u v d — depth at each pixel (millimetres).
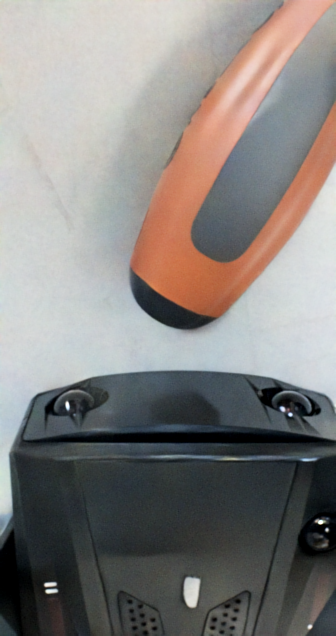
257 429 135
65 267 154
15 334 158
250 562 136
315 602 143
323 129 121
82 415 140
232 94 123
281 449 132
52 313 157
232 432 135
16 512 137
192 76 143
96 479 130
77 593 138
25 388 162
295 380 162
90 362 160
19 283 155
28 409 149
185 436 135
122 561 135
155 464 129
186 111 145
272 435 135
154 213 131
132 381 153
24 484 133
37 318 157
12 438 165
